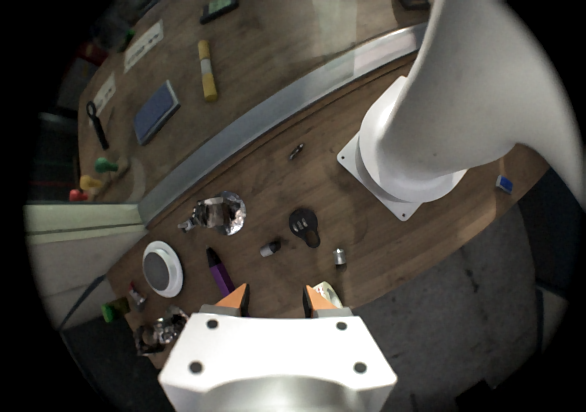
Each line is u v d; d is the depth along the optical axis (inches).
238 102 12.36
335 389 2.05
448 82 2.44
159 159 13.46
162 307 13.58
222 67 12.62
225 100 12.52
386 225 10.94
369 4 10.87
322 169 11.50
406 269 10.74
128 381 37.41
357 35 11.08
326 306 5.15
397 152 6.41
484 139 2.78
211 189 12.64
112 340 42.23
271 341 3.30
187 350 2.69
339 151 11.34
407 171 6.97
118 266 14.53
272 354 2.98
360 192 11.17
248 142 11.81
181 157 13.08
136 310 13.03
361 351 3.14
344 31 11.21
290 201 11.80
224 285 11.64
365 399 2.43
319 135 11.52
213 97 12.23
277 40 11.96
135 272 14.06
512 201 9.51
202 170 12.33
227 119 12.48
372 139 8.18
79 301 16.58
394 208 10.66
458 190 10.22
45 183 36.59
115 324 46.92
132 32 14.53
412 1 9.64
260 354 2.95
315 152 11.56
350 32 11.15
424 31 9.94
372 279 11.05
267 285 12.05
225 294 11.63
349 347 3.25
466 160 3.86
